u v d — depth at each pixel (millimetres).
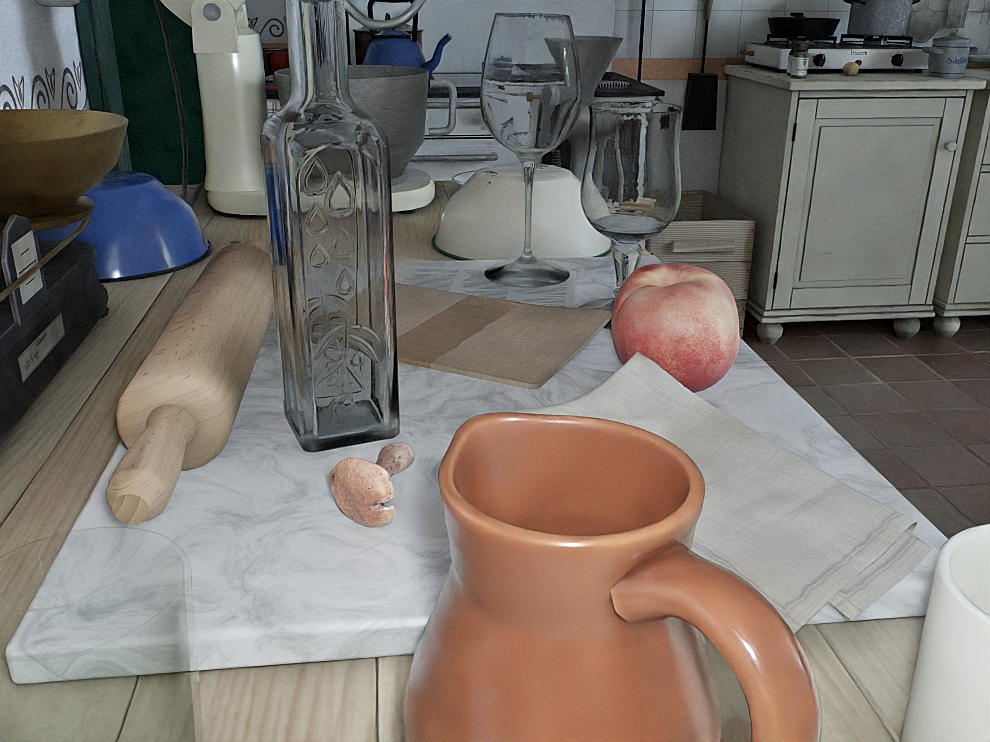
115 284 888
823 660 401
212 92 1107
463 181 1292
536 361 650
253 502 480
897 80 2665
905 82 2666
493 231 951
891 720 368
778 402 600
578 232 963
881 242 2877
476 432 292
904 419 2479
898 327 3031
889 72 2895
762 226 2906
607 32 3013
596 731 248
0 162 626
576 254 962
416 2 1118
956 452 2306
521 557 236
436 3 2916
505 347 675
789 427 566
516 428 298
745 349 687
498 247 951
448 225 992
